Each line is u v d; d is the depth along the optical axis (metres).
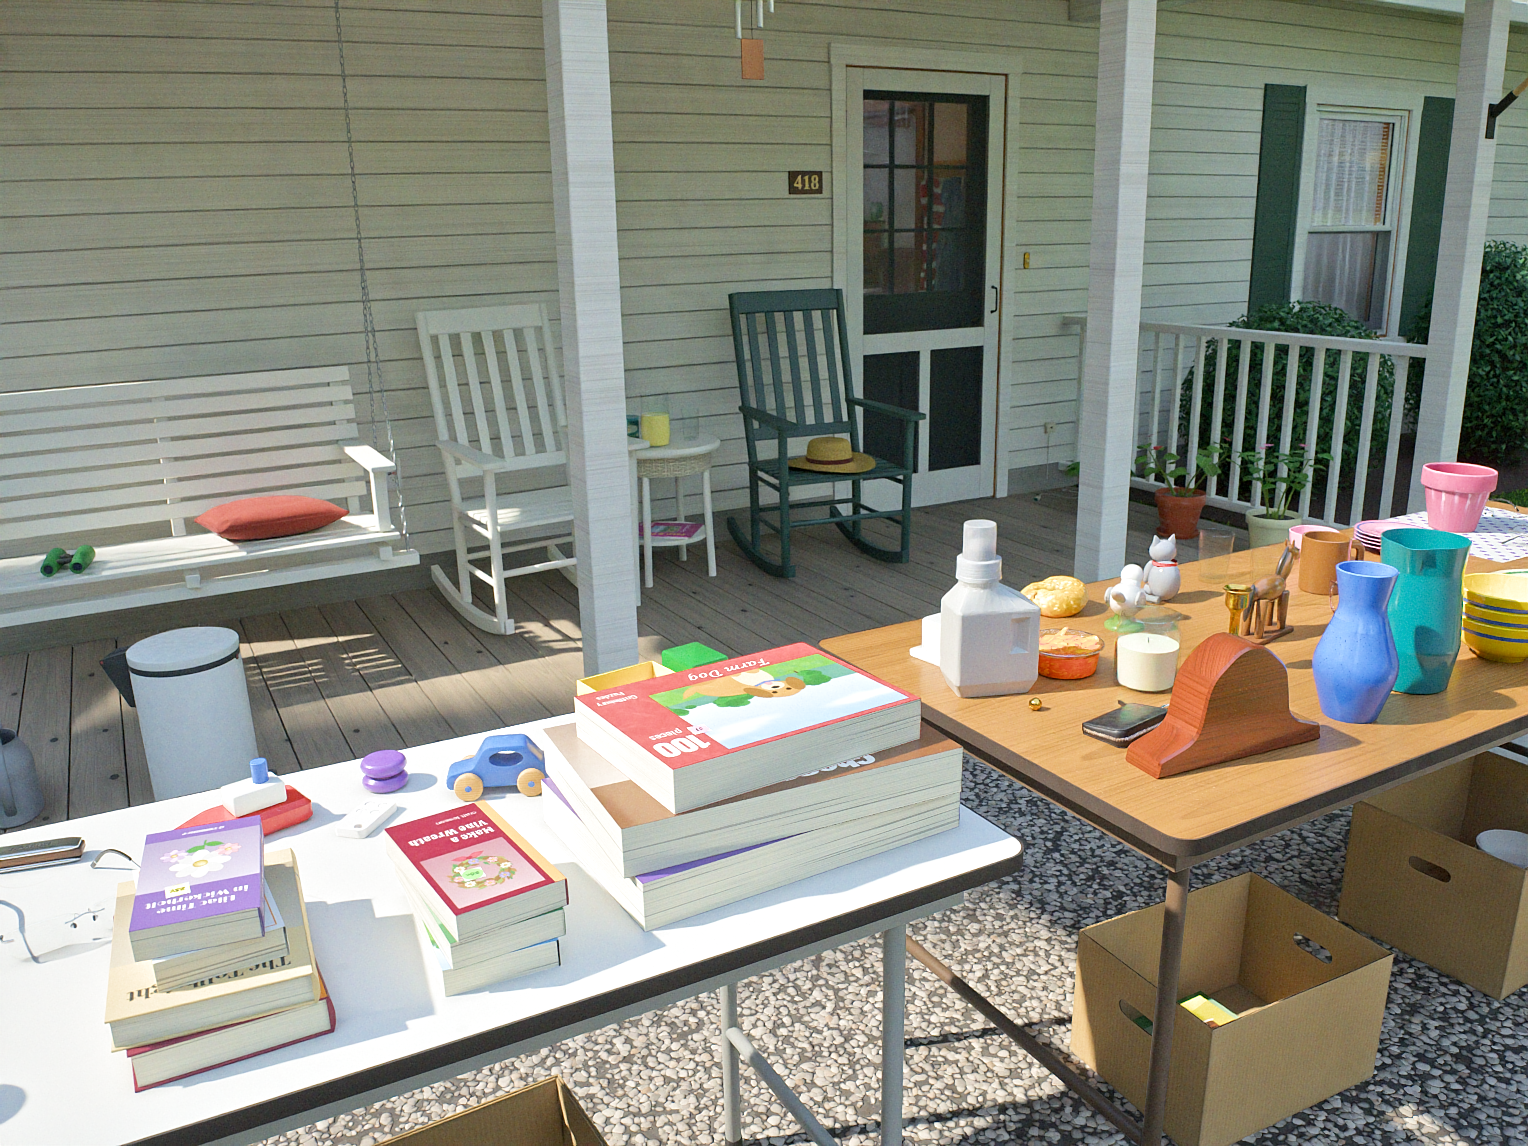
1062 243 5.974
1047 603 1.975
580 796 1.221
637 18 4.686
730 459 5.361
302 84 4.172
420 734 3.416
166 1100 0.908
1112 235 3.409
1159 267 6.328
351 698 3.691
